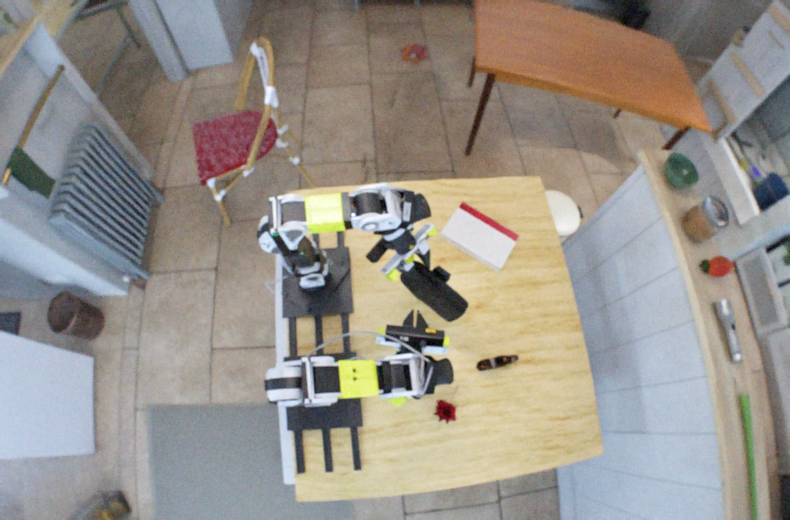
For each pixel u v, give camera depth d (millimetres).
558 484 1561
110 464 1486
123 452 1518
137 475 1484
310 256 872
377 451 937
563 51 1622
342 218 712
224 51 2407
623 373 1138
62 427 1305
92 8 2870
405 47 2593
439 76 2491
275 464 1563
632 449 1054
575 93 1621
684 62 2890
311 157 2184
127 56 2600
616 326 1184
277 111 1481
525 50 1598
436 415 978
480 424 971
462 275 1128
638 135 2406
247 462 1557
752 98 1521
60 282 1570
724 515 597
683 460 808
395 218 726
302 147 2211
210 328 1788
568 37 1678
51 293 1710
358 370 665
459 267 1137
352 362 664
